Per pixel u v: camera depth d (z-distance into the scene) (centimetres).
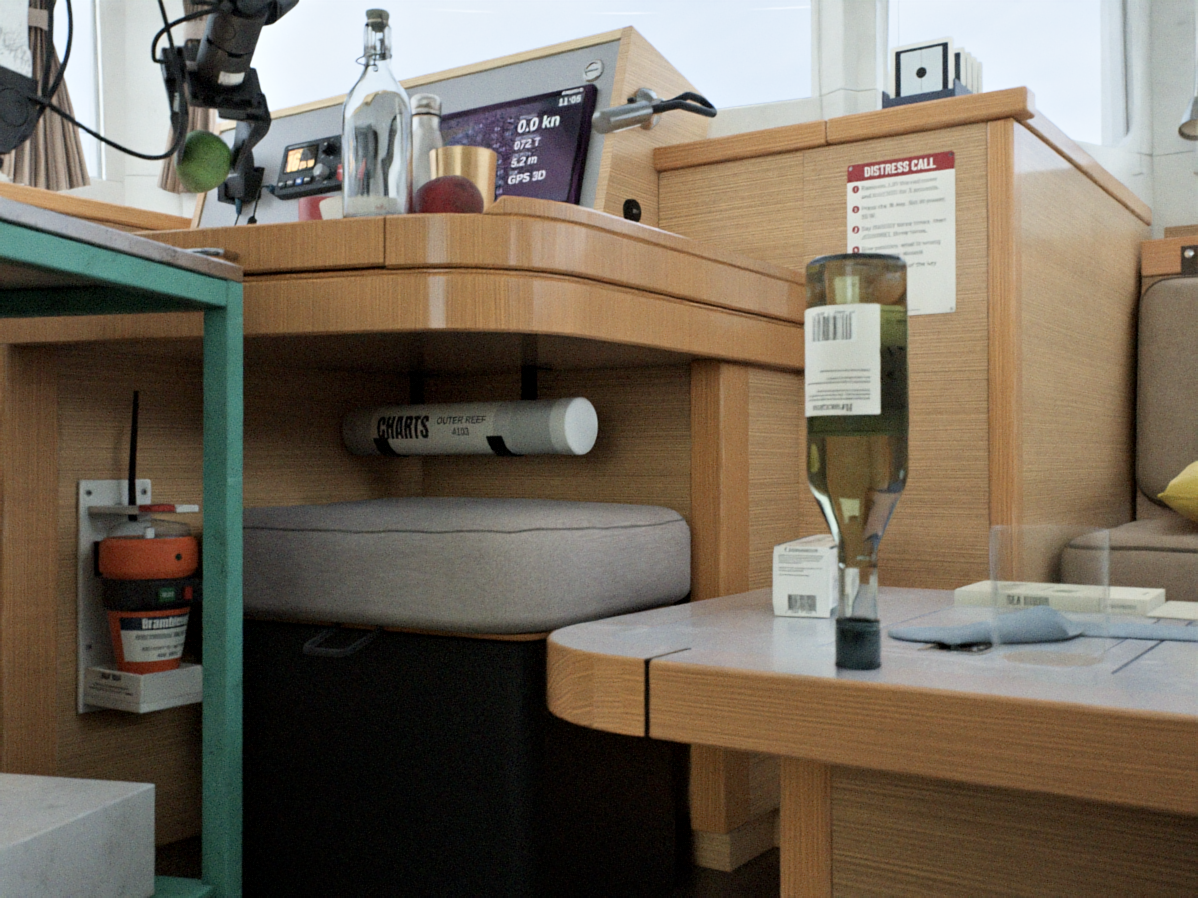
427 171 167.3
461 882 128.5
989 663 92.8
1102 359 197.3
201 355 148.3
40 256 90.5
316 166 206.7
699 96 183.8
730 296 150.2
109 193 244.3
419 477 188.5
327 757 137.5
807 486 172.0
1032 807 89.4
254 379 162.4
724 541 153.8
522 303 119.9
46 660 135.6
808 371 90.9
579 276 125.2
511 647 126.0
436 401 187.8
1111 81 234.3
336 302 120.7
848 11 191.0
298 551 134.1
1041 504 166.3
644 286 134.1
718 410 154.0
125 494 145.4
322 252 121.3
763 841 171.6
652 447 166.1
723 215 179.8
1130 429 214.7
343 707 136.5
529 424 155.3
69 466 140.4
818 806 98.3
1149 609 122.9
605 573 131.9
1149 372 211.0
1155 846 84.8
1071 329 180.8
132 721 146.8
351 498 176.7
